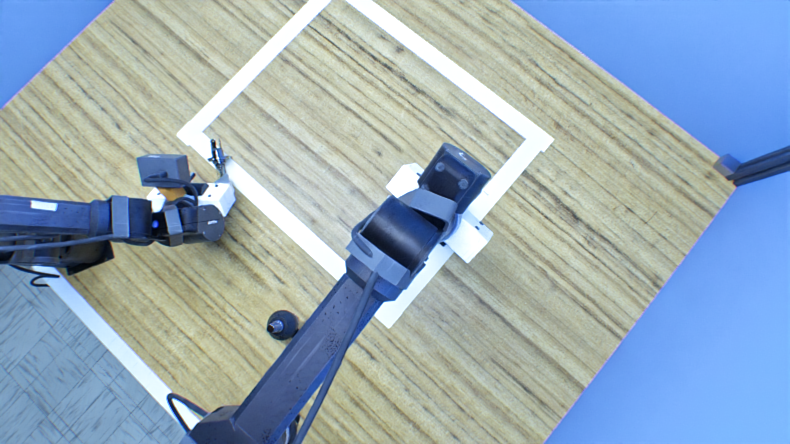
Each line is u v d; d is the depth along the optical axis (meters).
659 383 0.583
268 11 0.883
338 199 0.809
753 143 0.725
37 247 0.486
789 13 0.529
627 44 0.752
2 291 1.592
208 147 0.833
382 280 0.341
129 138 0.841
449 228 0.446
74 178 0.829
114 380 1.525
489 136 0.824
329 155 0.825
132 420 1.500
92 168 0.832
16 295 1.588
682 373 0.558
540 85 0.840
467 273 0.779
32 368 1.539
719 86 0.686
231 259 0.793
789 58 0.572
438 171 0.378
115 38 0.881
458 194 0.377
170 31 0.881
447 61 0.854
